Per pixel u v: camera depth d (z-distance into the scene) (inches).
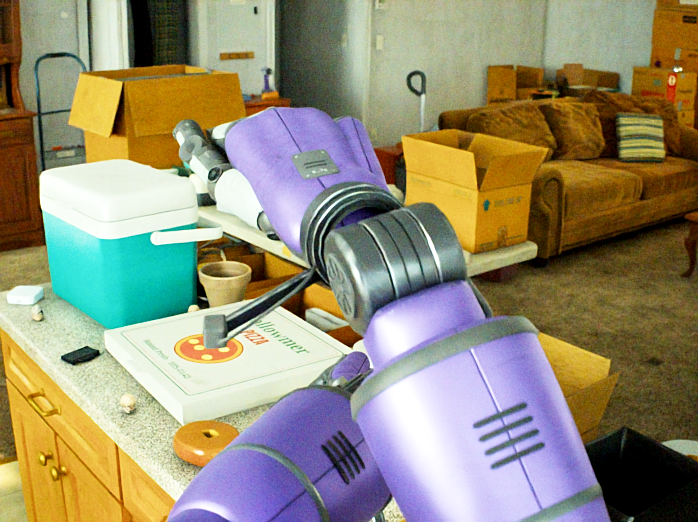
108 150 163.31
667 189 225.65
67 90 222.35
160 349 62.78
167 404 56.82
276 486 25.69
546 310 174.49
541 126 219.24
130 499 58.23
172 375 58.72
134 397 56.94
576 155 229.39
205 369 59.74
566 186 199.58
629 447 92.38
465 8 304.08
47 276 189.85
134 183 70.89
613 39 310.02
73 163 228.99
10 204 203.00
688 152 243.33
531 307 175.94
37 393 69.64
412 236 23.63
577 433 21.93
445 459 20.65
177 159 163.20
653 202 222.61
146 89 154.28
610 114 239.17
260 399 58.07
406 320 22.70
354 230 23.93
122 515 60.55
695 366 148.68
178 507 25.56
